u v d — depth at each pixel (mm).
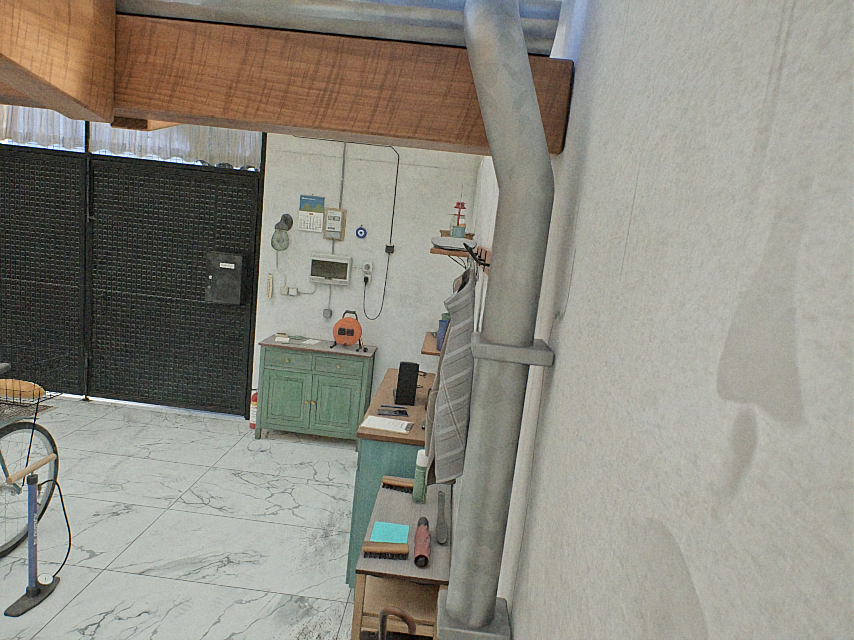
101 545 2859
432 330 4574
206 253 4603
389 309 4565
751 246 230
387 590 1985
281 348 4291
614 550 349
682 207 305
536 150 561
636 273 367
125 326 4744
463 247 2402
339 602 2630
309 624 2466
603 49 538
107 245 4641
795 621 177
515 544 710
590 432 431
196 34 681
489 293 599
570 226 592
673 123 333
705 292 266
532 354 583
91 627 2310
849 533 159
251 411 4603
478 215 3185
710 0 300
